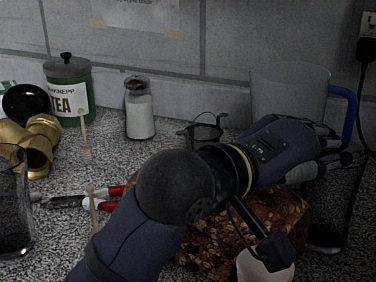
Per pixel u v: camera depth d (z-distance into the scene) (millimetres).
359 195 827
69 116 1062
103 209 788
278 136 511
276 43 959
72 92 1038
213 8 977
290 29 937
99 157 954
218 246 614
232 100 1029
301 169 505
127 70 1126
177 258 666
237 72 1018
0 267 687
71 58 1085
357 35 847
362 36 843
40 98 1085
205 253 631
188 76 1070
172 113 1104
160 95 1094
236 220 592
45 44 1184
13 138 888
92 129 1065
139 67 1109
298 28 930
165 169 414
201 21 1001
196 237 628
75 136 1037
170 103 1094
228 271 623
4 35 1221
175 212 412
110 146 994
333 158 528
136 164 928
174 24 1023
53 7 1126
